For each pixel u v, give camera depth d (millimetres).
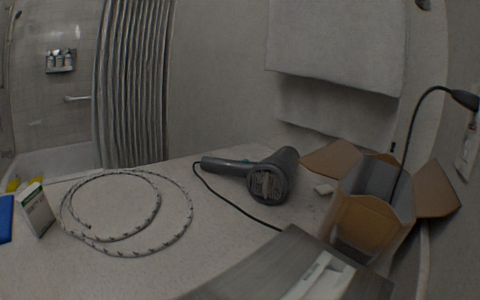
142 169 398
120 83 1019
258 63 642
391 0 213
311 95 484
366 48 298
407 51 262
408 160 322
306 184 430
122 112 1068
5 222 132
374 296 110
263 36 601
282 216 318
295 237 203
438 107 244
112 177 360
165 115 1332
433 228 133
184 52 1031
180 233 250
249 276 151
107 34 830
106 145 1055
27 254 122
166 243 227
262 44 612
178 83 1133
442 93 229
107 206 276
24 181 978
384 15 240
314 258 171
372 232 168
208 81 886
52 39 1015
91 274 152
